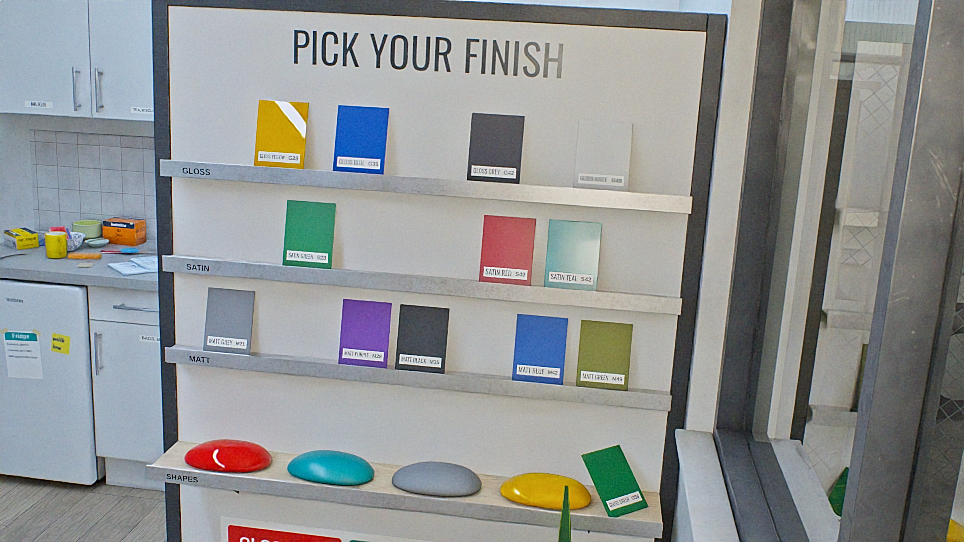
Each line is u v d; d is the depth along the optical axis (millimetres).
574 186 2103
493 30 2089
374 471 2287
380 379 2246
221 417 2390
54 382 3610
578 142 2104
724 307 2112
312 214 2229
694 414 2176
